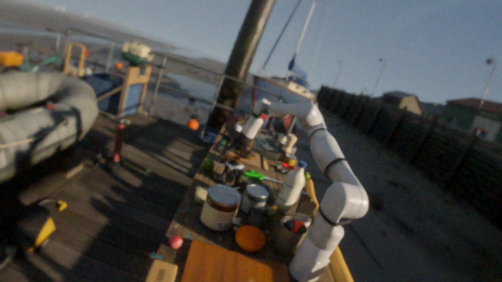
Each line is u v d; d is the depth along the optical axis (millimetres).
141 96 3425
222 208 675
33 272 798
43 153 1101
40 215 973
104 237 1267
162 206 1821
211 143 3571
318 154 723
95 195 1550
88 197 1493
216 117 3962
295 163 1662
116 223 1423
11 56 1837
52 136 1157
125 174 1973
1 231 847
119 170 1982
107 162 2001
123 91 2807
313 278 646
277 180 1281
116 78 3244
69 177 1558
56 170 1495
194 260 553
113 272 1087
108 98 2873
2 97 1237
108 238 1277
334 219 565
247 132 1152
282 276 619
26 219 915
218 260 588
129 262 1203
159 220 1659
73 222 1227
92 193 1551
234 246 682
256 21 3481
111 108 2927
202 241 647
